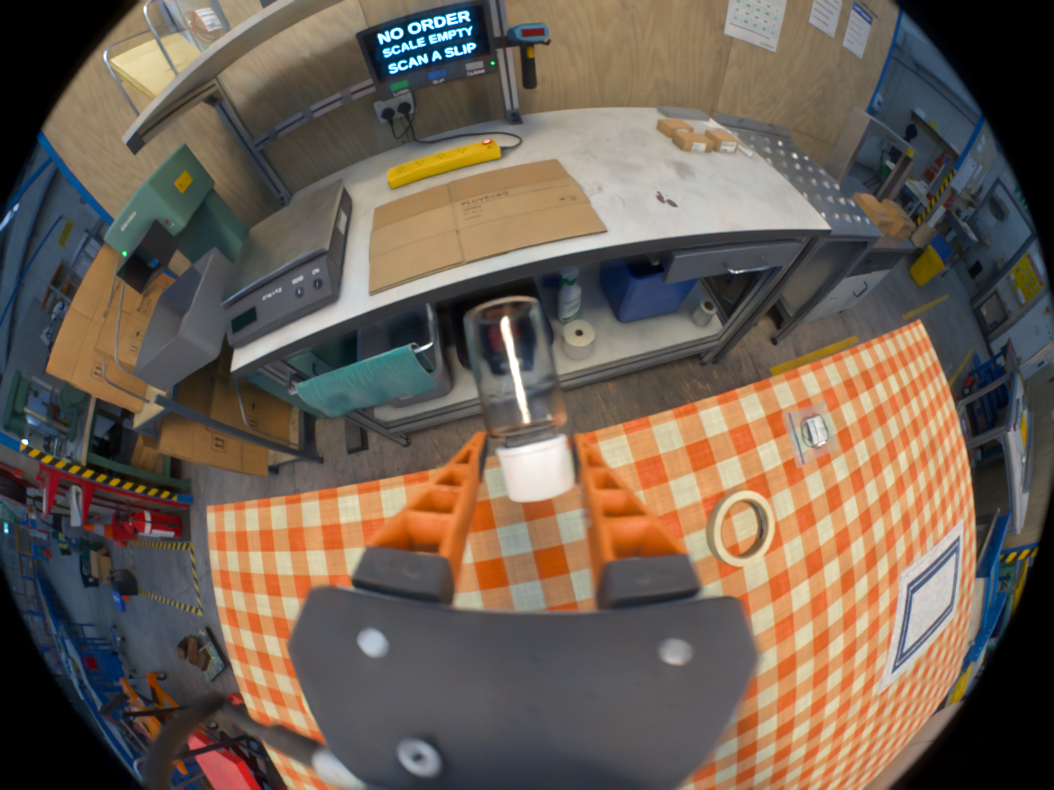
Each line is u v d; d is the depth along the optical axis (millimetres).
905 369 365
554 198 542
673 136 613
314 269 477
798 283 1099
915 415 326
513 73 579
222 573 374
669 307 1127
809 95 576
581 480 122
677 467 383
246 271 488
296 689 293
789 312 1150
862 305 1349
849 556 282
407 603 58
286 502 417
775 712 208
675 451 391
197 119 372
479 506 394
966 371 938
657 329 1158
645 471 387
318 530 398
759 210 513
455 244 518
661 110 702
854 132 429
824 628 248
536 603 342
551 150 631
